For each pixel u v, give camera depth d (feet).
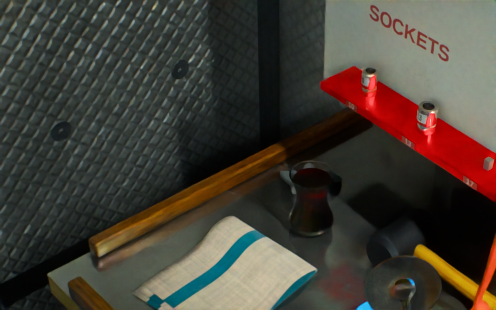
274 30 5.639
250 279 4.037
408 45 3.948
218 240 4.153
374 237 4.094
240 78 5.616
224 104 5.634
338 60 4.325
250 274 4.050
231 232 4.171
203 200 4.413
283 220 4.384
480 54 3.678
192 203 4.369
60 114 4.827
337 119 4.847
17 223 4.976
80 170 5.096
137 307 3.935
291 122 5.971
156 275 4.050
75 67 4.739
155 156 5.450
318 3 5.277
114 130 5.129
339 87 4.120
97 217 5.360
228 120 5.730
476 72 3.735
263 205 4.452
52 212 5.101
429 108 3.899
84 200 5.226
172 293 3.980
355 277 4.144
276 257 4.103
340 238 4.320
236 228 4.196
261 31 5.566
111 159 5.213
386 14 3.962
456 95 3.872
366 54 4.166
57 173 5.005
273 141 6.153
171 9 4.987
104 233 4.121
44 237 5.155
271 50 5.708
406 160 4.771
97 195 5.285
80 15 4.609
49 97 4.726
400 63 4.032
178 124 5.442
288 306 3.994
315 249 4.257
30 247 5.120
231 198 4.473
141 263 4.122
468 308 4.052
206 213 4.385
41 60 4.577
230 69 5.526
